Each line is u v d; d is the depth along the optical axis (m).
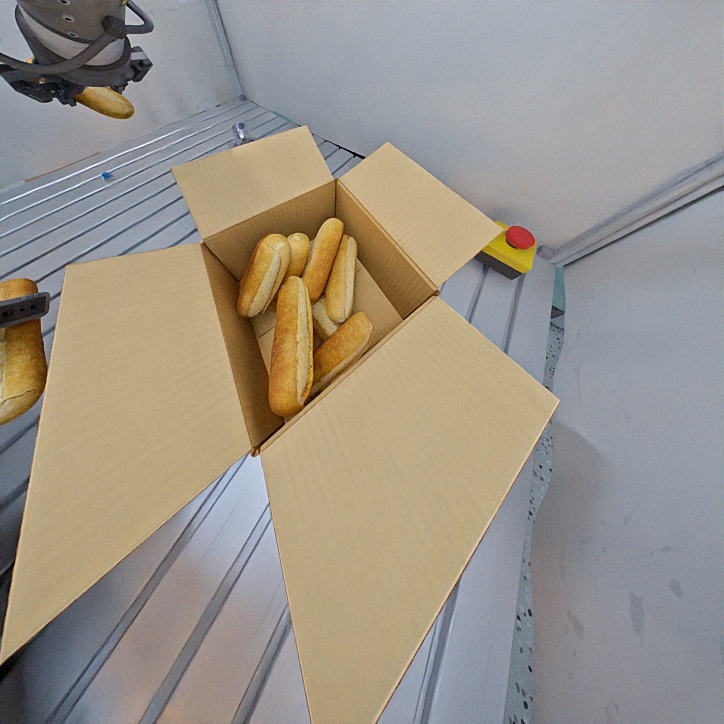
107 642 0.188
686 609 0.133
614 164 0.307
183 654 0.185
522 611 0.642
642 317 0.254
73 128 0.546
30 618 0.095
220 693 0.171
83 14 0.165
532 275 0.401
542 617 0.188
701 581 0.136
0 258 0.397
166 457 0.140
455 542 0.118
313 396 0.268
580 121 0.302
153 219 0.461
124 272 0.209
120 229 0.444
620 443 0.208
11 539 0.212
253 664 0.178
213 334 0.201
